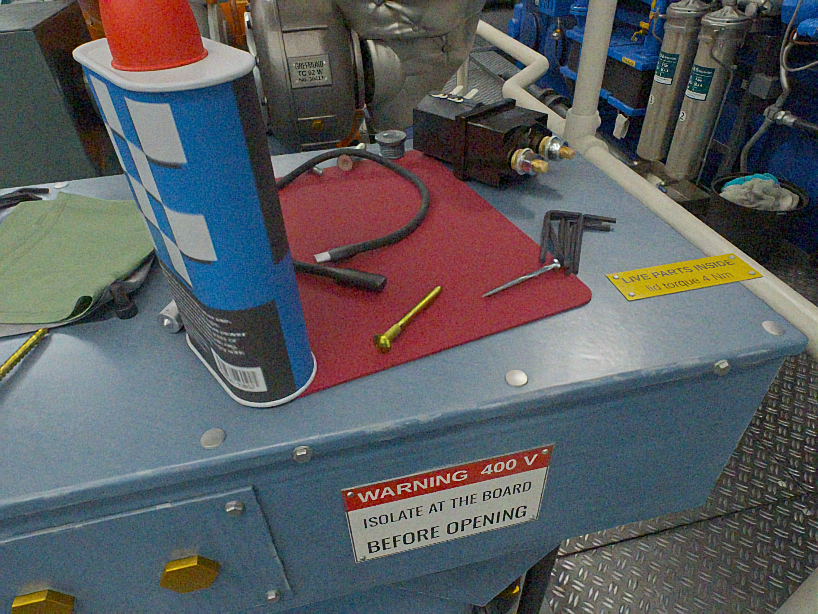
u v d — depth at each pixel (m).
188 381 0.304
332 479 0.298
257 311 0.247
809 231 1.839
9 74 0.825
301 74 0.908
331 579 0.365
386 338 0.305
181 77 0.195
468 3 0.938
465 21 0.973
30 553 0.274
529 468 0.334
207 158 0.200
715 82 1.772
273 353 0.265
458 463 0.315
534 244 0.399
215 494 0.280
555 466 0.342
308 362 0.292
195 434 0.274
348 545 0.344
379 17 0.930
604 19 0.837
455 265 0.381
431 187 0.480
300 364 0.283
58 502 0.254
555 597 1.018
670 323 0.327
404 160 0.529
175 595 0.328
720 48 1.703
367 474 0.302
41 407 0.292
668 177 2.242
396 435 0.280
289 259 0.254
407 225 0.414
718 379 0.323
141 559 0.298
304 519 0.315
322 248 0.406
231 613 0.363
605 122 2.963
